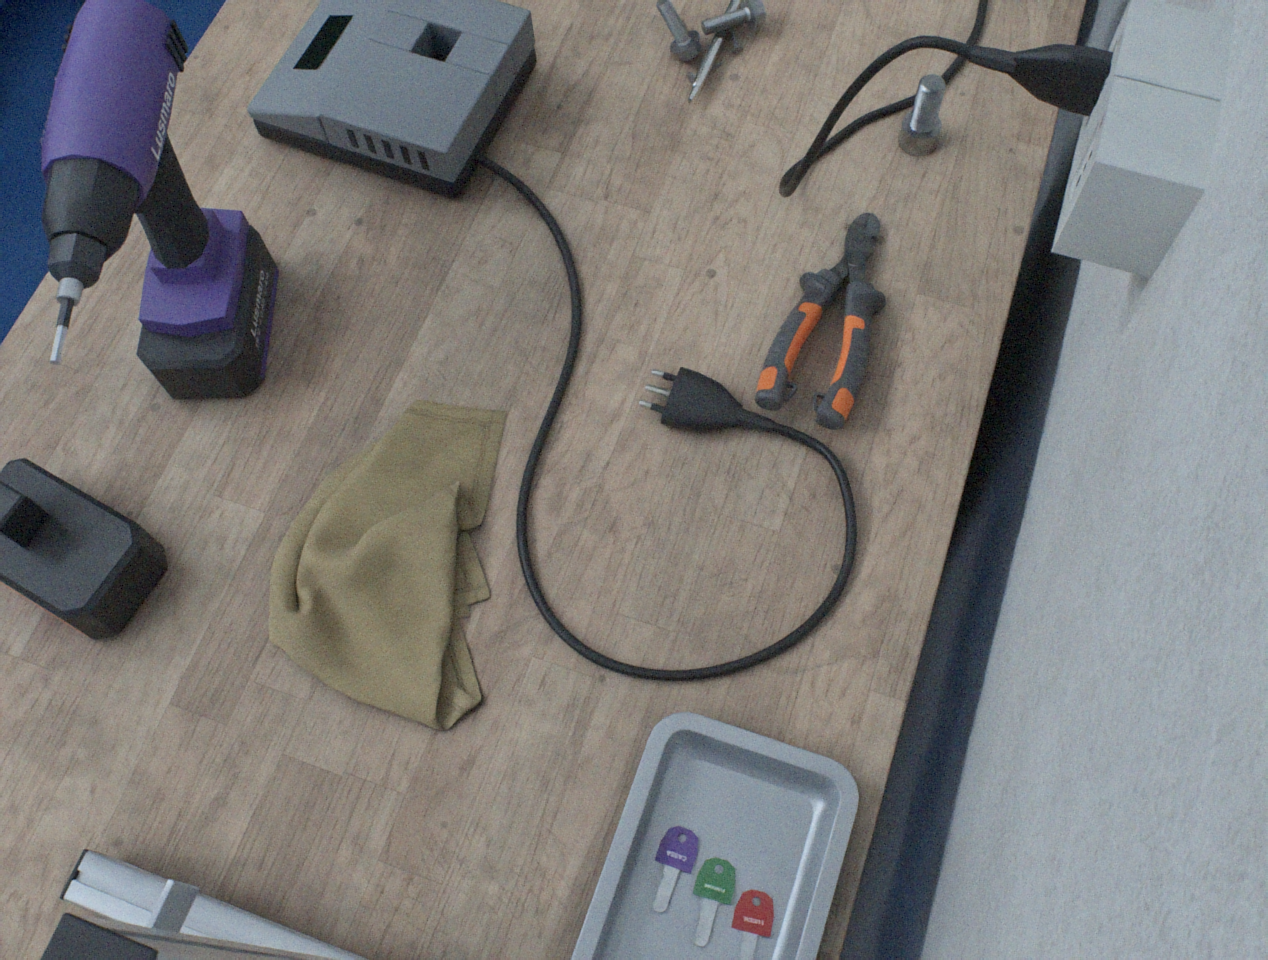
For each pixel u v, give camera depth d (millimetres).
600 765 739
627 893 701
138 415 854
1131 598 494
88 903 680
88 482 833
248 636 782
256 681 769
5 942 706
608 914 681
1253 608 353
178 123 966
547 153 940
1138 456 556
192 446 842
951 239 893
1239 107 557
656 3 1003
